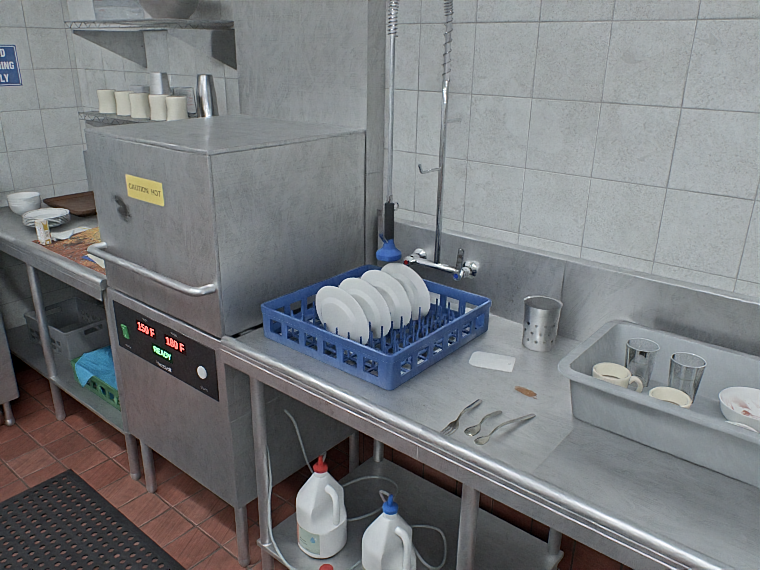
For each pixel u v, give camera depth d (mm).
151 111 2560
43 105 3346
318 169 1972
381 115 2139
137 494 2537
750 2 1410
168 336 2022
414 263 2109
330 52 2110
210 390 1942
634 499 1209
